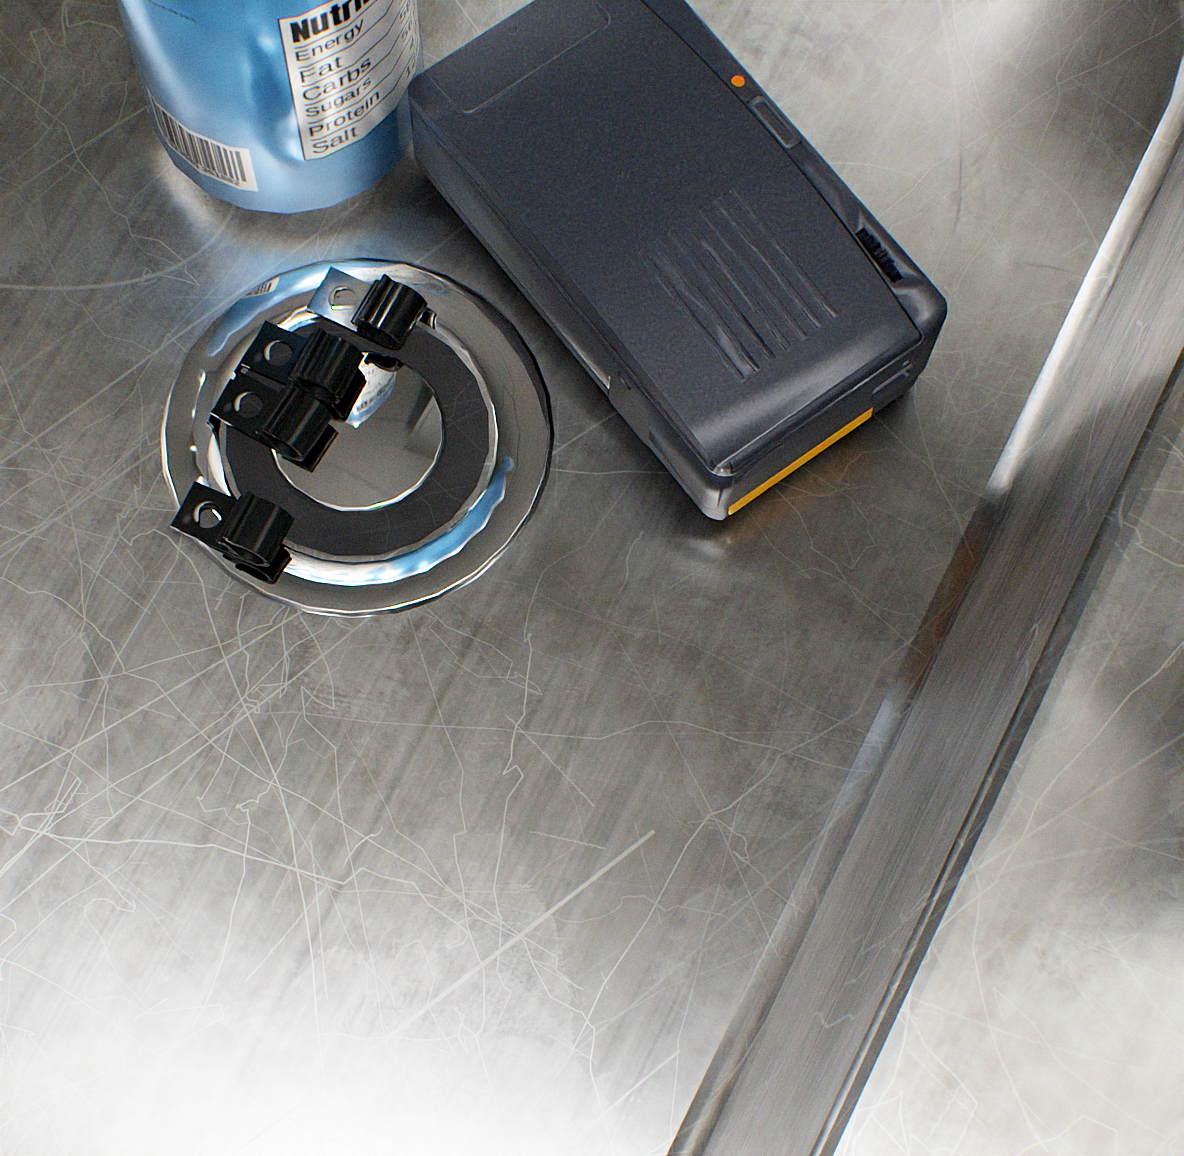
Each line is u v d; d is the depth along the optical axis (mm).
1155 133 602
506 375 582
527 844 552
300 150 555
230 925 547
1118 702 382
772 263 542
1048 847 376
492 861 551
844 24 611
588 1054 539
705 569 570
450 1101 536
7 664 564
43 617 567
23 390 583
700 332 538
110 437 579
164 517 574
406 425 577
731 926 547
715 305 540
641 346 537
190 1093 536
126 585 569
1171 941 372
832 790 556
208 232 594
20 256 592
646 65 556
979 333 587
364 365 581
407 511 574
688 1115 535
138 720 560
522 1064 538
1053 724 381
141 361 585
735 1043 538
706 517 574
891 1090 365
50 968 544
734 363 537
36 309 589
